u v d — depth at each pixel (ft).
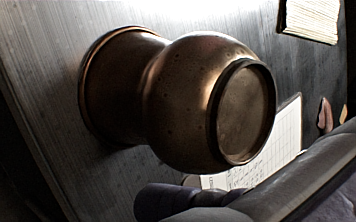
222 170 0.832
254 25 1.530
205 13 1.283
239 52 0.779
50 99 0.908
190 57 0.741
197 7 1.246
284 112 1.864
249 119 0.833
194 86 0.715
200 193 0.298
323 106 2.273
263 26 1.586
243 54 0.787
